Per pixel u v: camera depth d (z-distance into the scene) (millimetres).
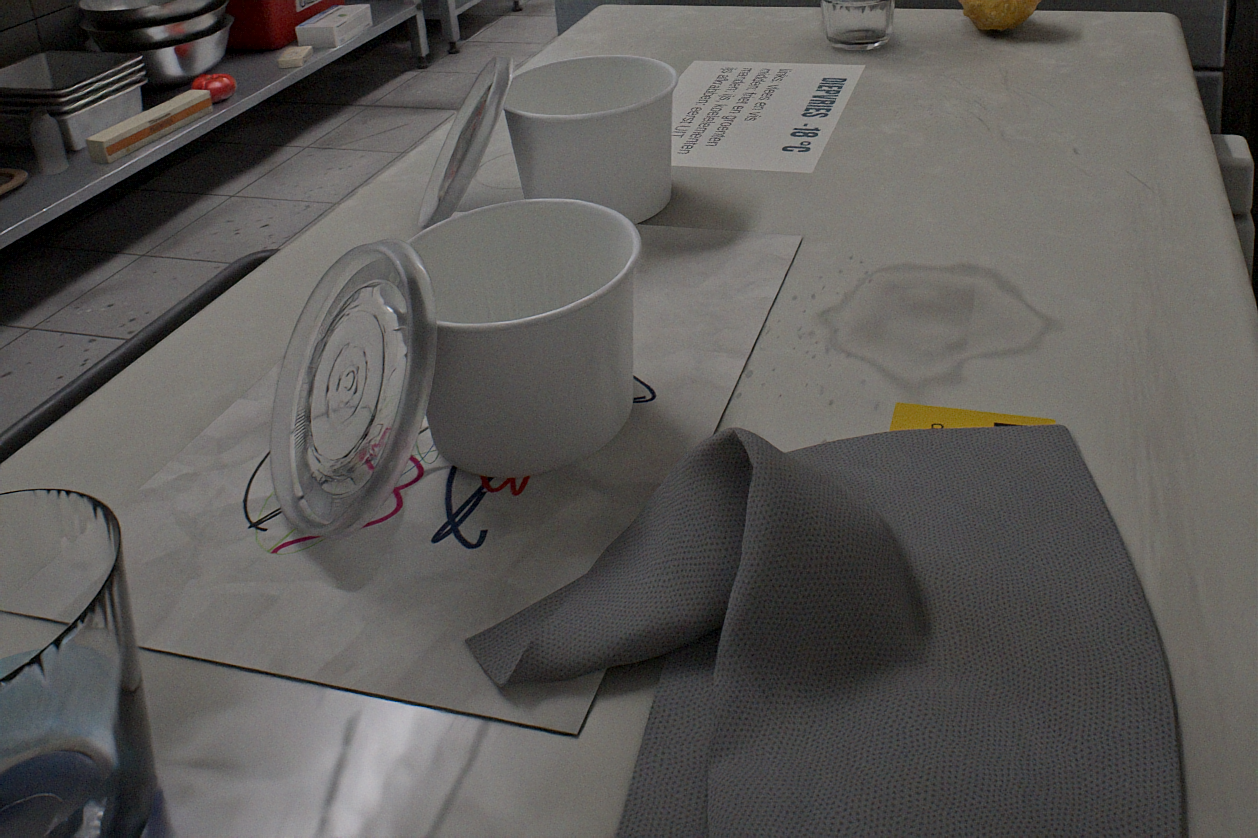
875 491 464
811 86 916
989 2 983
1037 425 496
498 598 426
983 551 428
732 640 376
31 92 2585
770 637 379
